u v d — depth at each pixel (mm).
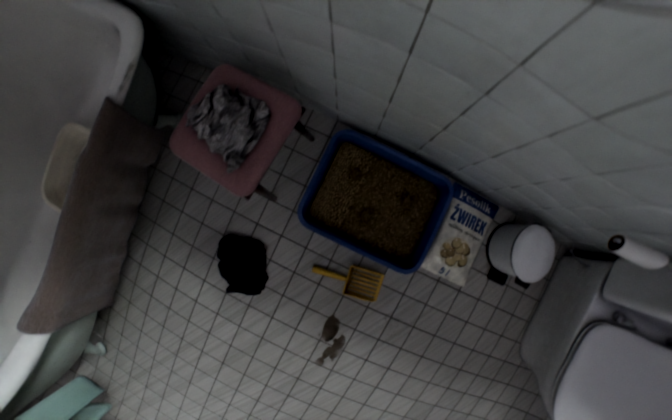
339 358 1318
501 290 1289
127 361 1366
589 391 817
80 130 1078
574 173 603
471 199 1248
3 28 886
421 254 1207
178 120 1324
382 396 1304
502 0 301
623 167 463
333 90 987
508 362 1278
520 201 1074
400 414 1297
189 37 1005
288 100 904
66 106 1159
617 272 828
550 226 1126
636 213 592
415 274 1311
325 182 1294
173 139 918
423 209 1280
